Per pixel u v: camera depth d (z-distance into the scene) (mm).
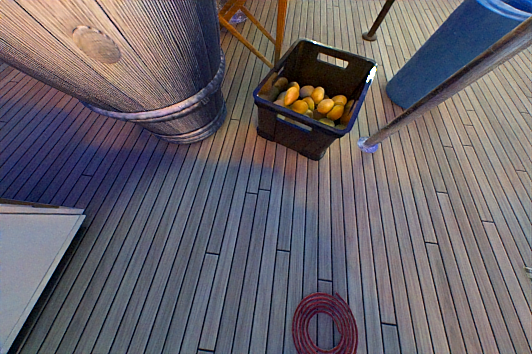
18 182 590
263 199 587
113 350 419
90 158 636
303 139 558
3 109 722
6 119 701
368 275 500
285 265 505
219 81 477
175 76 348
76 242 510
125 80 303
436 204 596
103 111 406
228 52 925
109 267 492
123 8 224
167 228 540
